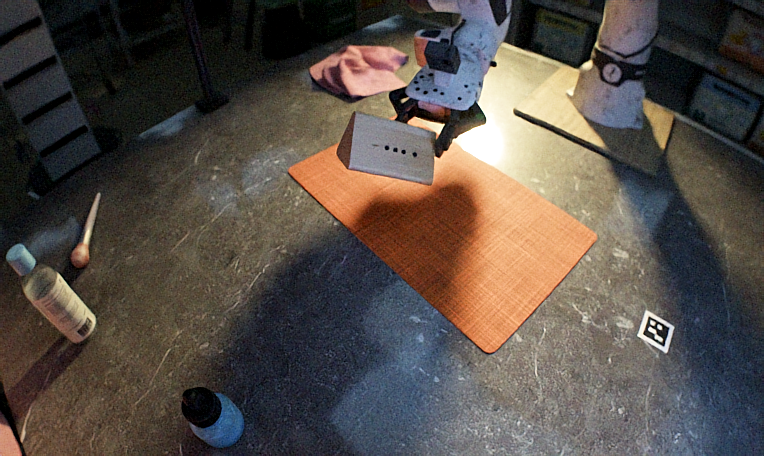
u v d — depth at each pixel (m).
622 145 0.703
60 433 0.347
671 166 0.677
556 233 0.558
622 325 0.450
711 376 0.387
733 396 0.363
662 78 1.830
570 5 1.648
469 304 0.480
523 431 0.370
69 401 0.375
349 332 0.458
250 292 0.496
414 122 0.759
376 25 1.155
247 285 0.504
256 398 0.400
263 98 0.843
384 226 0.572
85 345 0.430
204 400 0.325
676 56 1.709
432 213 0.589
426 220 0.579
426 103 0.565
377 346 0.445
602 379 0.403
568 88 0.859
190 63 3.151
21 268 0.335
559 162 0.677
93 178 0.668
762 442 0.315
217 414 0.330
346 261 0.531
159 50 3.466
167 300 0.484
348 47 0.891
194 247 0.548
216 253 0.541
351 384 0.413
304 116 0.784
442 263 0.525
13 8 0.674
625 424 0.363
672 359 0.410
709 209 0.593
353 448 0.365
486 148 0.704
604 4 1.722
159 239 0.559
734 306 0.453
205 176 0.659
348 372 0.423
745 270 0.496
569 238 0.551
